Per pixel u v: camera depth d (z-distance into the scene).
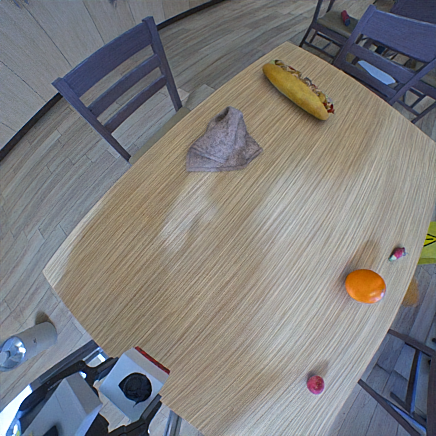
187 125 0.438
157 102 1.398
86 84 0.435
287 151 0.418
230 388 0.282
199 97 1.408
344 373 0.281
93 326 0.311
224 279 0.342
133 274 0.343
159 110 1.373
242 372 0.292
